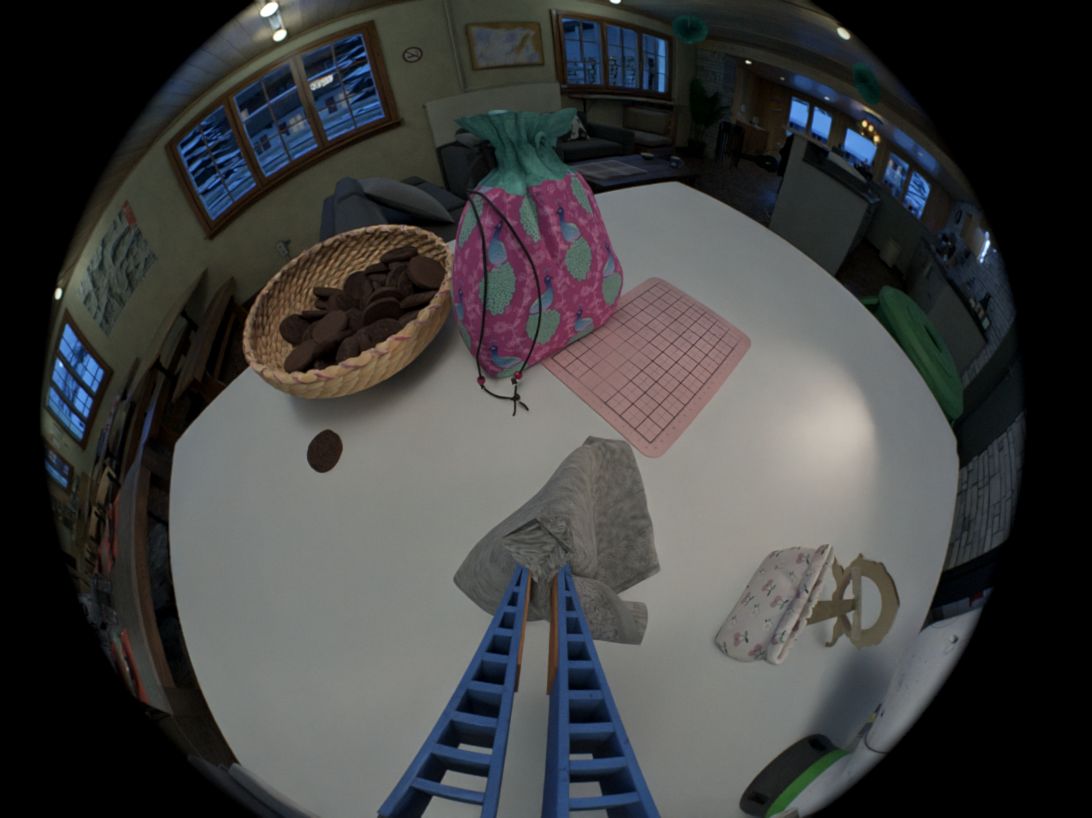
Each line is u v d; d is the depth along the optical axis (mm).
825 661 157
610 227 615
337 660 232
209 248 1465
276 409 439
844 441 304
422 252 486
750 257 542
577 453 258
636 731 179
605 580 271
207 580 265
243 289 2053
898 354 367
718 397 369
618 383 391
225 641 211
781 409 347
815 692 136
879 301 522
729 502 298
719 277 501
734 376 383
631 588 268
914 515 200
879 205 1537
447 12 909
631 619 101
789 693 153
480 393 407
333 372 296
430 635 256
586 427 367
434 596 279
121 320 842
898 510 220
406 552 306
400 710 203
